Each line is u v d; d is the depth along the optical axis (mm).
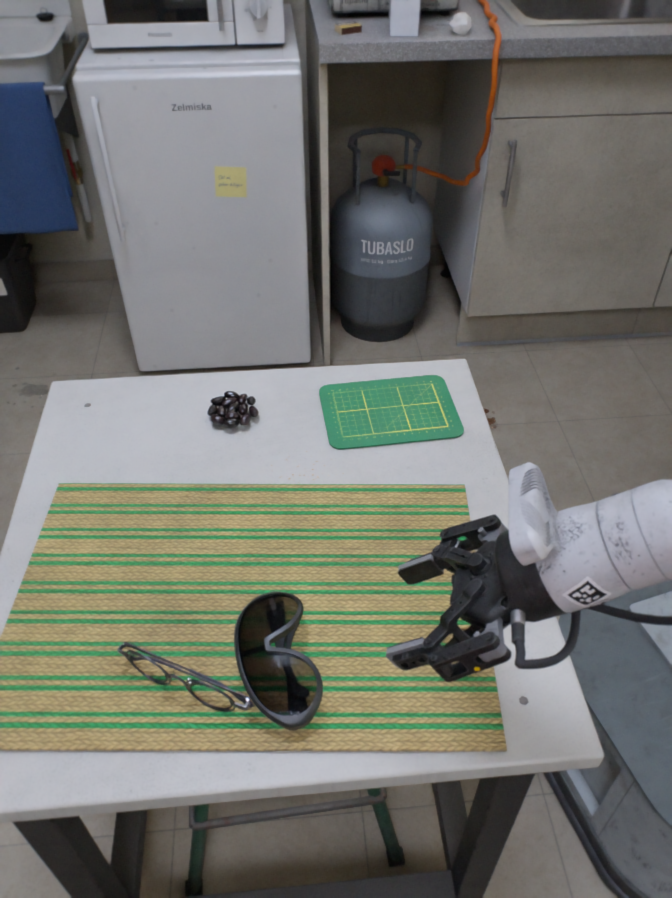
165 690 721
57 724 696
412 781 680
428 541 855
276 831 1315
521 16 1774
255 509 889
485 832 901
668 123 1858
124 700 714
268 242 1937
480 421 1011
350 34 1673
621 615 579
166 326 2082
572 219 2014
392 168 2076
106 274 2609
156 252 1927
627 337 2387
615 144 1882
